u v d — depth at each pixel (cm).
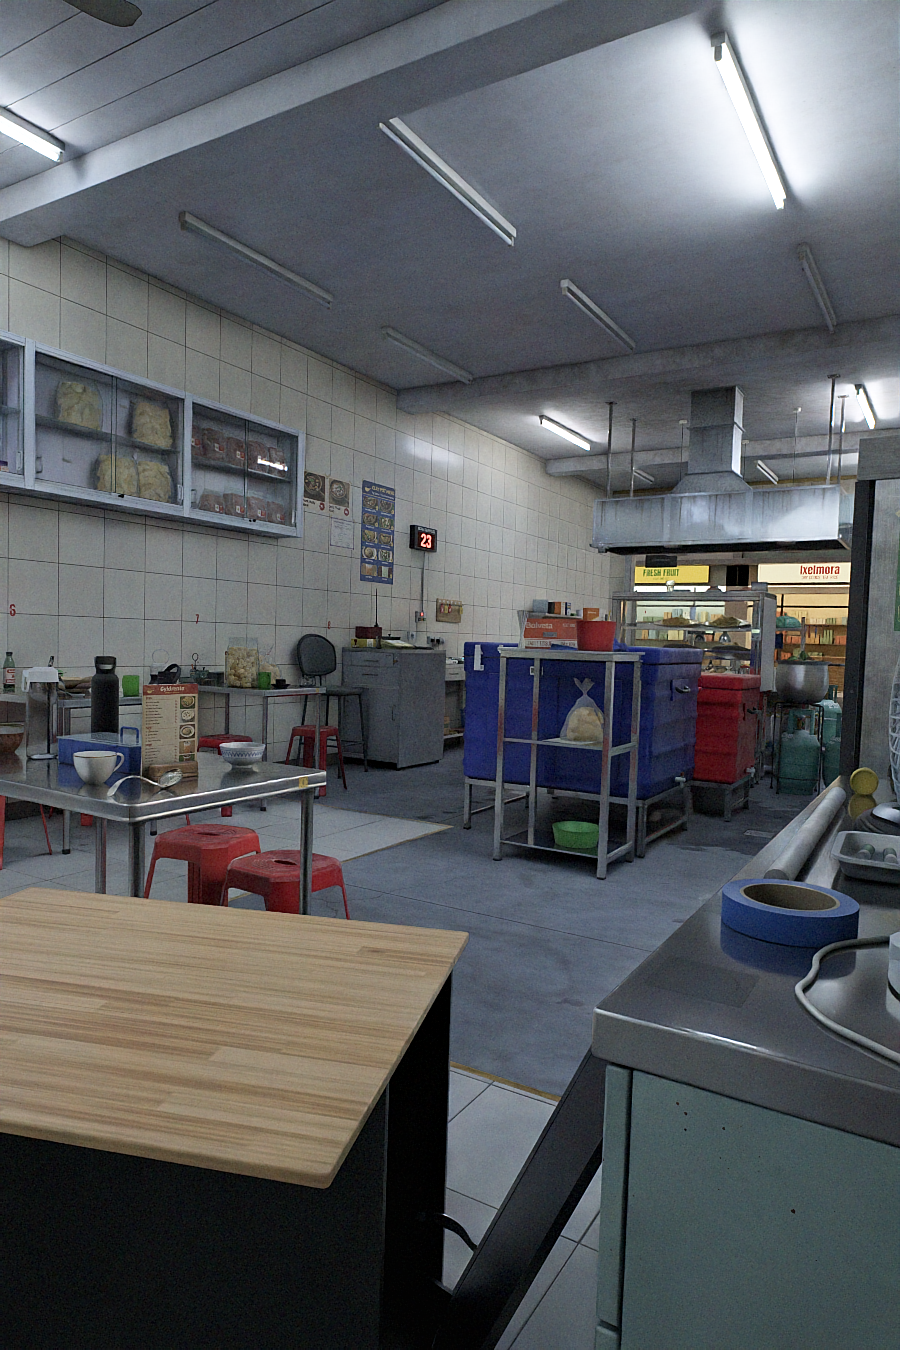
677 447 958.7
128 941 117.0
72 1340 99.8
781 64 326.2
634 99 349.9
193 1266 95.9
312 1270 92.8
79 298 497.8
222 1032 91.2
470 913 341.3
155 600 556.2
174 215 459.7
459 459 871.8
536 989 268.6
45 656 491.9
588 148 385.5
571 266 506.8
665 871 414.3
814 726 717.1
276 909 224.8
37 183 422.0
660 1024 54.9
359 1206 91.3
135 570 541.6
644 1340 55.9
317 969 109.3
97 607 519.5
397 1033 92.3
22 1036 89.0
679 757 478.5
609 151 387.4
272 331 631.3
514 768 473.1
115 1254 98.0
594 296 549.4
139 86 350.7
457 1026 241.2
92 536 513.8
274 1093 79.5
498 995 263.2
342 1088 80.7
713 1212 53.3
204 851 257.3
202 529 586.7
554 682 458.4
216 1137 72.2
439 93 324.9
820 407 783.7
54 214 429.7
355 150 392.9
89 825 472.1
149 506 518.0
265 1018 94.9
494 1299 96.2
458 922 330.0
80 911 128.8
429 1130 123.6
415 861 418.3
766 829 518.2
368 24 311.1
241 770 213.0
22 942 115.4
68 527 499.9
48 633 492.7
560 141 380.8
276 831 472.8
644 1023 55.3
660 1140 54.9
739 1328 52.7
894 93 341.1
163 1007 96.9
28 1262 100.6
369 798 577.9
